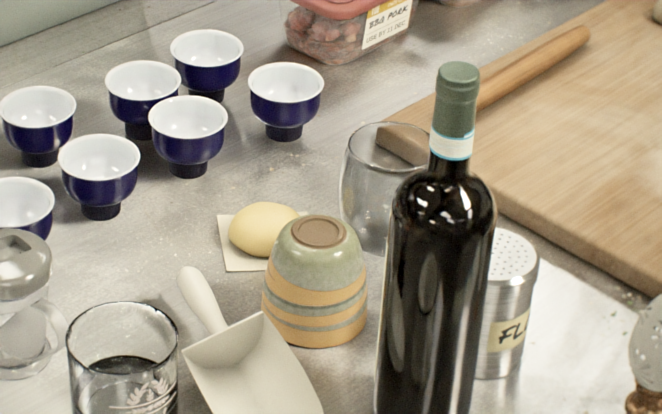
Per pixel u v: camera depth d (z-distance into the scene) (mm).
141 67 1516
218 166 1471
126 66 1510
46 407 1189
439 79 1022
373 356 1247
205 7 1734
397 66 1633
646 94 1546
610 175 1423
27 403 1192
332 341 1250
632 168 1433
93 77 1603
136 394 1107
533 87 1552
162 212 1407
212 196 1429
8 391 1203
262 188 1442
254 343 1225
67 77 1602
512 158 1444
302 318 1238
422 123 1492
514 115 1507
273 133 1503
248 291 1314
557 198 1390
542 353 1252
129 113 1470
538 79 1566
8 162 1470
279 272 1237
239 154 1488
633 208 1379
